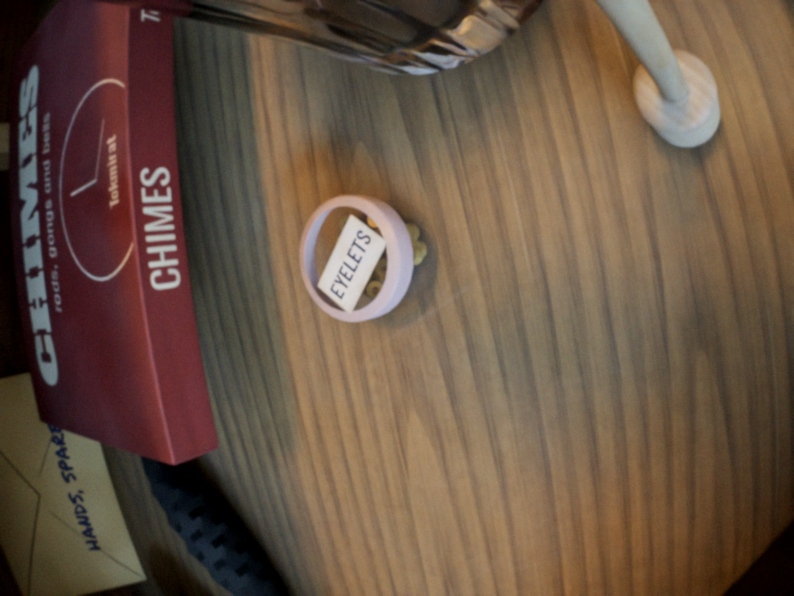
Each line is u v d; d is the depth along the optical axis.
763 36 0.113
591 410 0.156
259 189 0.216
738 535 0.133
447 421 0.183
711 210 0.131
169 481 0.241
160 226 0.166
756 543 0.129
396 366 0.191
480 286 0.171
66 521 0.305
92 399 0.190
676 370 0.141
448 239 0.174
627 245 0.145
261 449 0.236
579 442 0.159
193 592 0.298
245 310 0.229
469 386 0.177
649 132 0.137
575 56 0.144
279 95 0.205
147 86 0.161
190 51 0.233
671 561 0.145
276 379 0.224
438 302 0.179
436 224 0.176
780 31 0.110
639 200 0.141
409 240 0.162
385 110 0.180
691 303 0.137
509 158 0.160
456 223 0.172
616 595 0.156
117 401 0.178
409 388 0.189
